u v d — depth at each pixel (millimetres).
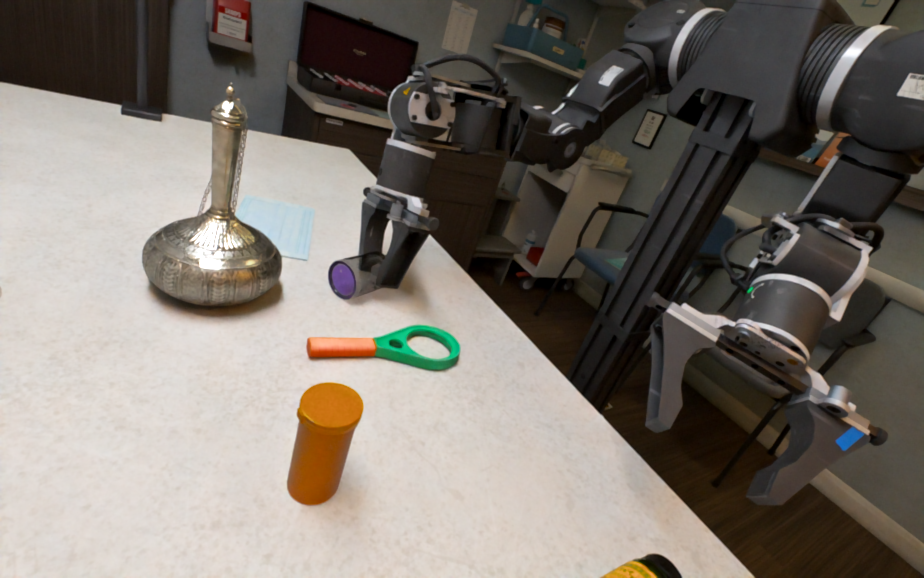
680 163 590
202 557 231
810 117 484
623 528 333
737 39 511
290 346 394
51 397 282
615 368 694
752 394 2054
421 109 456
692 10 585
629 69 590
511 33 2126
